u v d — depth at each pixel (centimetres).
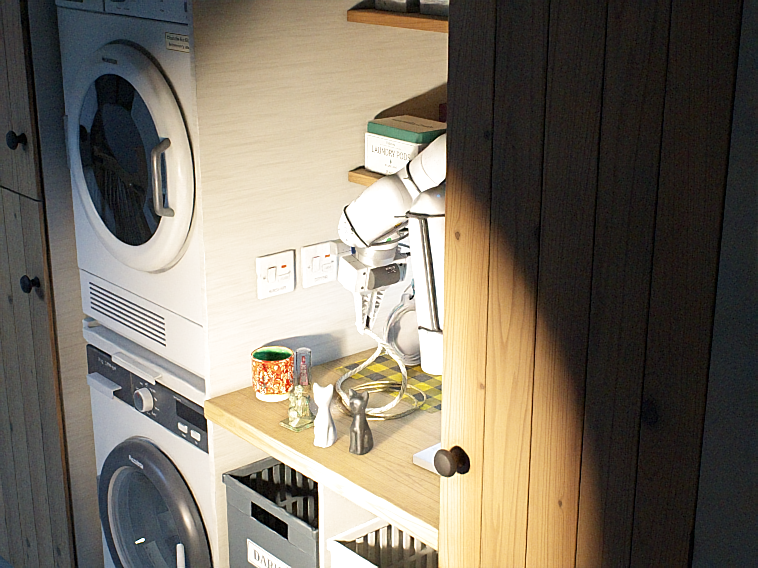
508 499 168.9
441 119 250.4
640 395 146.6
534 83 149.3
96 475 296.3
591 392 152.6
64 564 300.7
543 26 146.3
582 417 154.8
